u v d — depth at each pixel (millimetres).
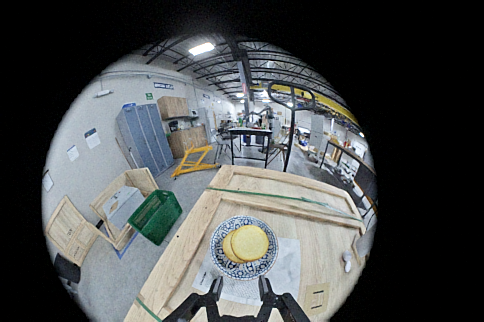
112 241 747
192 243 273
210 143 3958
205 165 1820
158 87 1376
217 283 103
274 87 2070
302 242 208
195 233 297
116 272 623
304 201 266
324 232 191
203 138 3413
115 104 772
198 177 1753
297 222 262
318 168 1484
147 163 1817
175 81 1666
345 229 138
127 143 1443
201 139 3308
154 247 876
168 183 1806
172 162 2510
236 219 300
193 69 1745
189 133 2627
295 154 2190
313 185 346
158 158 2053
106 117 776
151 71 802
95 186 1086
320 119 854
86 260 628
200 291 183
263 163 1833
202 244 285
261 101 6201
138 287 545
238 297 158
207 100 3706
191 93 2576
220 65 1549
